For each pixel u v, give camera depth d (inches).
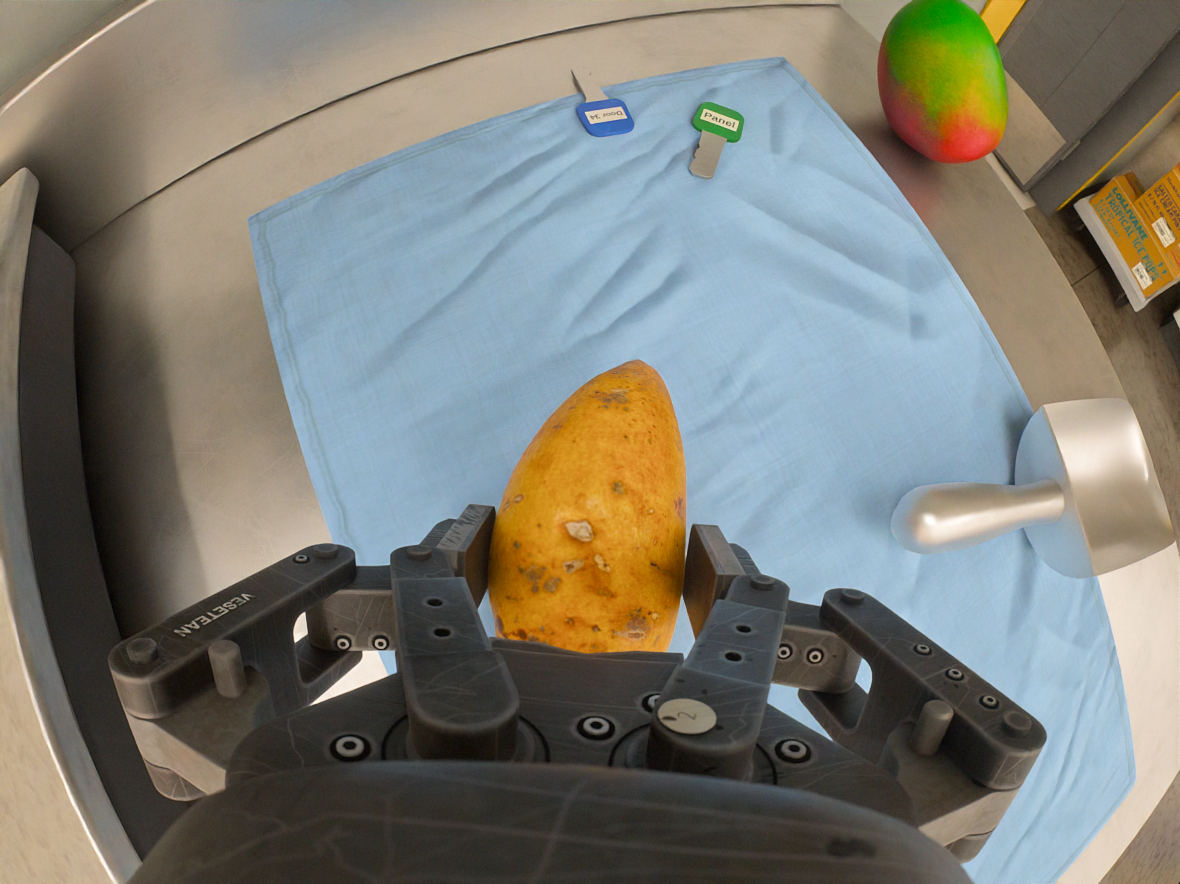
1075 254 56.18
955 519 5.72
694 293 8.05
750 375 7.76
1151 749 6.31
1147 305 56.23
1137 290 49.41
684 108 9.14
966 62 6.84
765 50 10.00
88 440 6.80
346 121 8.69
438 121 8.75
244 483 6.89
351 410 7.24
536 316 7.78
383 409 7.27
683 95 9.25
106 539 6.43
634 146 8.77
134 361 7.22
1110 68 34.17
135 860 3.31
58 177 6.14
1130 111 35.78
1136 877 31.44
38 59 4.70
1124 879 31.73
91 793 3.34
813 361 7.90
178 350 7.32
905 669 3.01
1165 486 47.79
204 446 6.97
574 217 8.27
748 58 9.84
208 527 6.67
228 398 7.19
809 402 7.72
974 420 7.88
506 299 7.82
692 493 7.25
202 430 7.03
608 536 5.08
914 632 3.47
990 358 8.24
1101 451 7.72
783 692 6.61
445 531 5.47
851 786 2.07
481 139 8.63
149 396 7.09
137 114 6.36
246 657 2.90
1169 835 32.94
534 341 7.67
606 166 8.60
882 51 8.16
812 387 7.78
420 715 2.03
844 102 9.73
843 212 8.76
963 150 8.11
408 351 7.52
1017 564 7.27
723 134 8.87
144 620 6.20
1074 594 7.18
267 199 8.15
